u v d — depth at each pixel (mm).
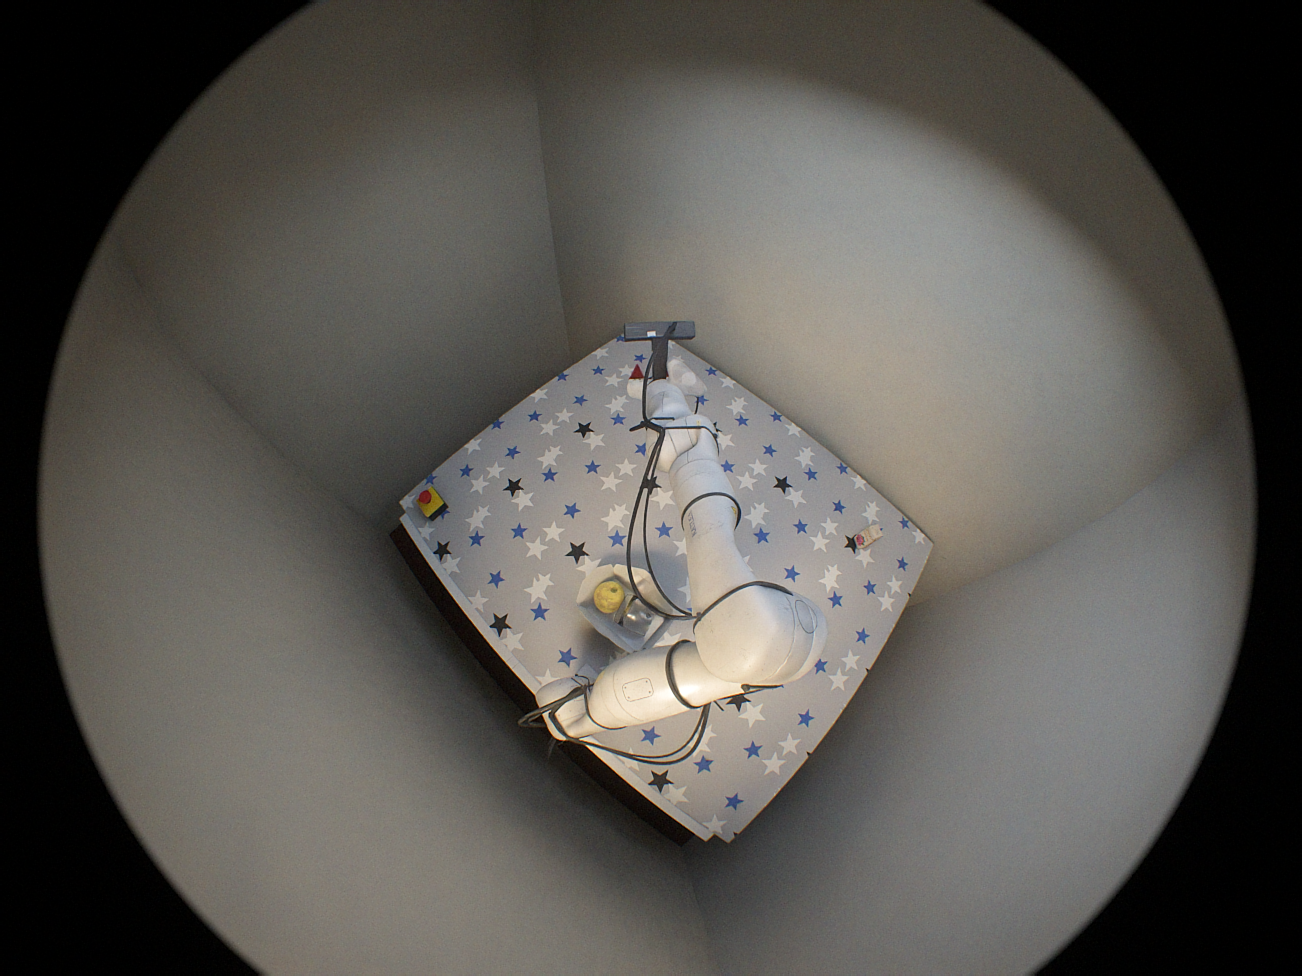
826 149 518
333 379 1068
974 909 162
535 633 916
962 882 245
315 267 725
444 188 880
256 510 651
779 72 398
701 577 341
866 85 315
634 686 398
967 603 991
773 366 1170
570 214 1230
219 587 370
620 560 1008
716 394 1264
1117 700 206
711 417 1220
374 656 812
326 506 1206
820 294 852
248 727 257
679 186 858
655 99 627
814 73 357
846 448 1174
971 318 573
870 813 658
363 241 806
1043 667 479
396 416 1450
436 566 979
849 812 731
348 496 1464
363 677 685
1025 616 652
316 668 537
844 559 1025
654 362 651
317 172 480
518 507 1062
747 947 455
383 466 1556
